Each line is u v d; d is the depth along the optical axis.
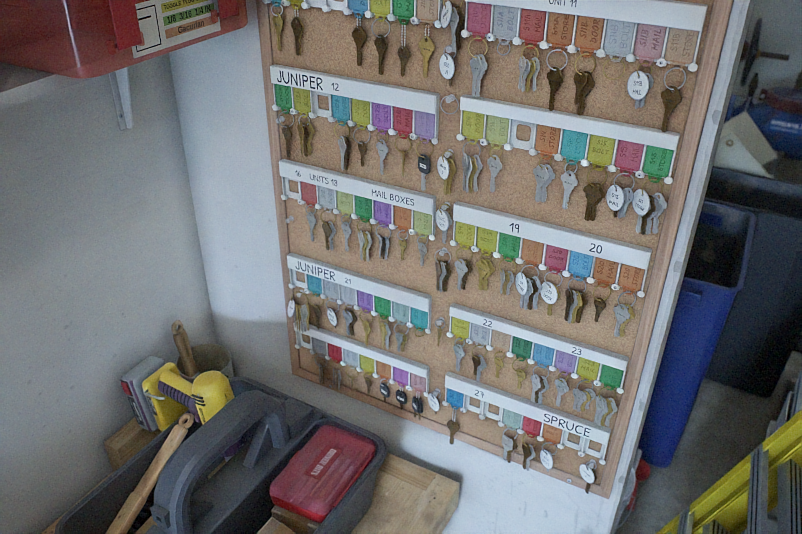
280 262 1.227
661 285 0.876
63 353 1.094
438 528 1.196
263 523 1.109
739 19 0.709
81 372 1.137
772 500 1.735
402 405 1.235
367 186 1.025
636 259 0.870
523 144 0.883
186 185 1.239
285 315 1.289
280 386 1.402
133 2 0.769
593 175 0.859
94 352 1.151
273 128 1.070
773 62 3.811
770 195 2.505
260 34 0.995
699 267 2.427
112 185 1.093
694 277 2.452
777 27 3.722
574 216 0.898
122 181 1.108
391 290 1.100
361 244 1.085
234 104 1.104
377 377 1.219
